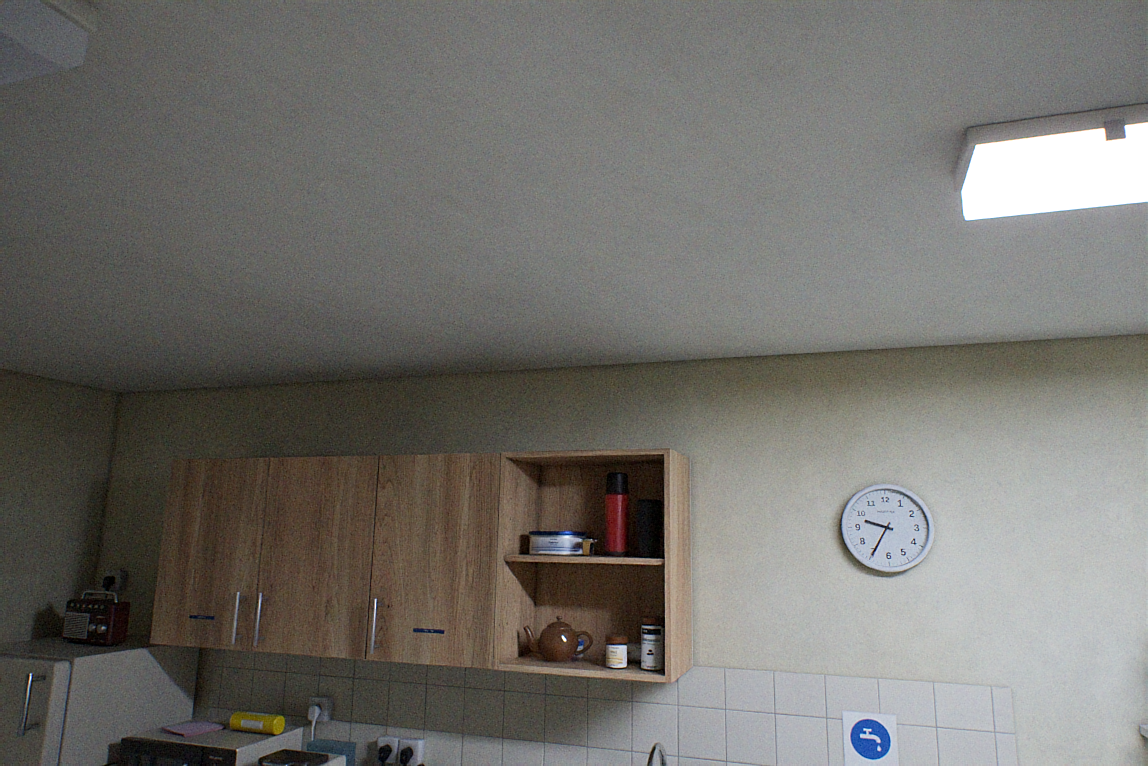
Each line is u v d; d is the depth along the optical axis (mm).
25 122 1188
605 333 2358
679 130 1181
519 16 928
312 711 2809
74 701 2566
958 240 1591
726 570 2513
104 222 1570
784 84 1057
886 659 2316
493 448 2862
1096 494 2226
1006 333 2285
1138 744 2084
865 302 2012
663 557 2432
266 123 1180
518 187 1382
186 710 2990
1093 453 2248
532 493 2680
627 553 2477
